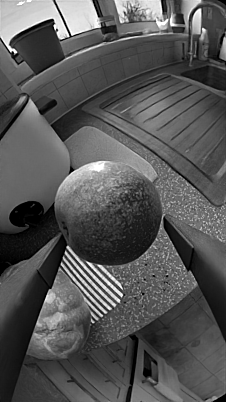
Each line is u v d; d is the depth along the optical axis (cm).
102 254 6.2
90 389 16.5
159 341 64.9
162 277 17.3
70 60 27.7
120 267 19.7
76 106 42.1
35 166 18.6
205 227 17.9
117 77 40.7
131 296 17.4
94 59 30.8
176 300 15.2
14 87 24.8
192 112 27.6
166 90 34.1
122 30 33.7
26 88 27.6
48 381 12.5
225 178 19.1
